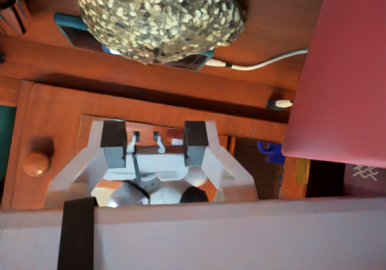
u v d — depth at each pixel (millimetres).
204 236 86
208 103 389
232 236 87
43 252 78
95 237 82
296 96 100
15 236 80
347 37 76
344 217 96
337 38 80
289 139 92
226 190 106
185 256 82
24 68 347
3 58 339
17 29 224
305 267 84
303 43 233
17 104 346
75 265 73
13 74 345
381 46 66
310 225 93
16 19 207
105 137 117
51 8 234
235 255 84
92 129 119
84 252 76
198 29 163
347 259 87
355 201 101
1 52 340
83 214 85
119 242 82
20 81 347
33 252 78
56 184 100
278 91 409
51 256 78
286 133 100
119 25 159
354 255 88
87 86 360
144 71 374
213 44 189
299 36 221
